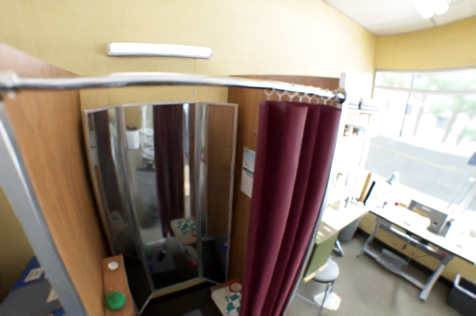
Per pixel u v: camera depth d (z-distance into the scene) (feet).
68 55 2.810
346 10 5.482
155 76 1.233
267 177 2.198
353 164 9.138
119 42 3.050
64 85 0.958
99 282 2.273
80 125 3.055
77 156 2.604
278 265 2.670
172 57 3.783
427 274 6.678
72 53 2.831
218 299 4.622
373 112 7.140
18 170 0.948
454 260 6.033
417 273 6.749
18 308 2.542
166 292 5.694
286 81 3.115
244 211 4.718
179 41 3.732
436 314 5.377
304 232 2.569
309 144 2.039
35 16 2.476
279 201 2.018
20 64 1.120
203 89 4.355
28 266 3.199
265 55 4.841
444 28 5.573
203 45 4.007
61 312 2.556
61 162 1.773
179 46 3.623
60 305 2.601
